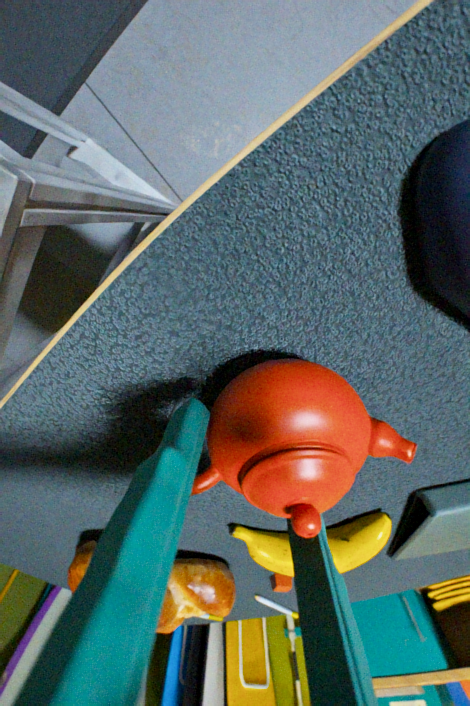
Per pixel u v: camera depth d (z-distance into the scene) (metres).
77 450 0.180
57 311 0.993
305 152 0.087
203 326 0.125
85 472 0.195
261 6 0.536
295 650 1.331
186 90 0.636
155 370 0.139
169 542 0.051
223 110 0.658
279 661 1.332
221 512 0.216
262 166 0.091
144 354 0.134
